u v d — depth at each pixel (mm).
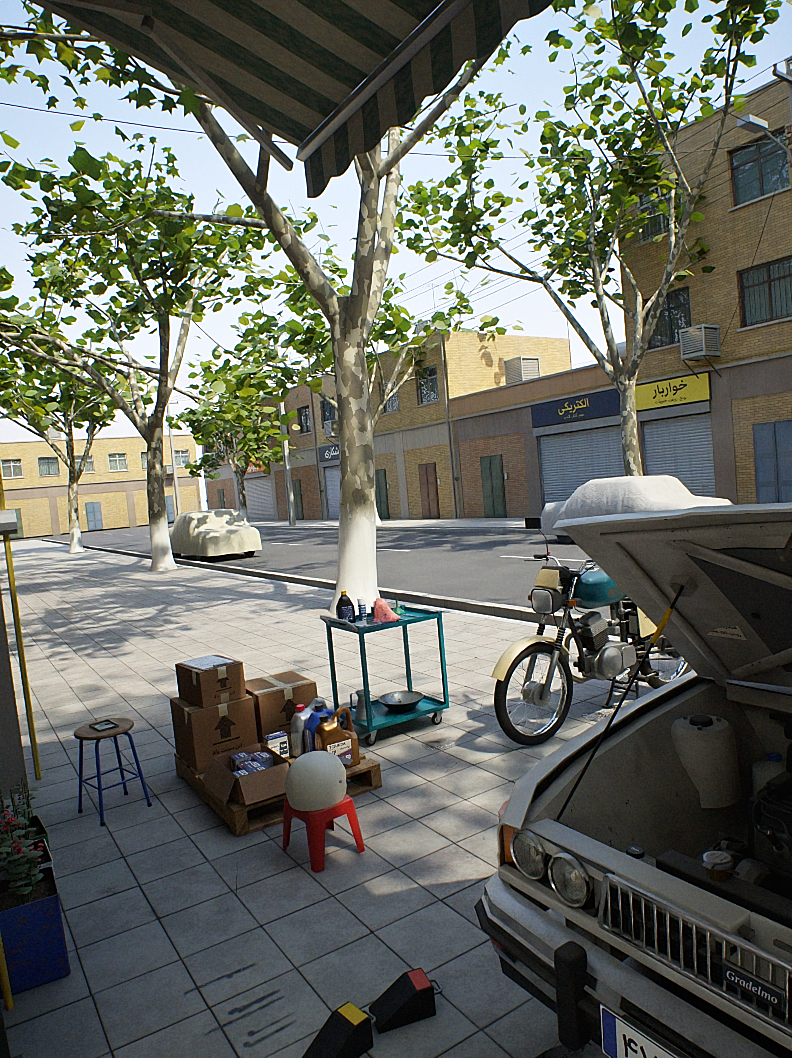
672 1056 1237
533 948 1596
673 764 2018
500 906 1715
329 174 3113
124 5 2463
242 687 3935
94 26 2710
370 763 3695
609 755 1959
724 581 1721
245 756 3629
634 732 2036
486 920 1758
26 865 2308
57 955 2320
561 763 1899
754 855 1749
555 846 1658
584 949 1466
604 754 1956
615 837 1801
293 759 3841
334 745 3611
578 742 1978
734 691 2194
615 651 4297
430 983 2053
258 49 2685
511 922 1671
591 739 1974
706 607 1888
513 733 3951
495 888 1775
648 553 1780
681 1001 1317
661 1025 1296
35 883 2485
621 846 1809
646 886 1439
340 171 3026
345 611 4510
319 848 2916
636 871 1495
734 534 1494
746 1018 1231
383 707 4691
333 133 3043
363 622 4450
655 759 2005
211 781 3493
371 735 4292
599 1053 1742
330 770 2996
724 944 1263
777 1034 1181
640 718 2106
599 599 4159
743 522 1467
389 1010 2018
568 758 2042
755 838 1731
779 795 1728
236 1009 2130
